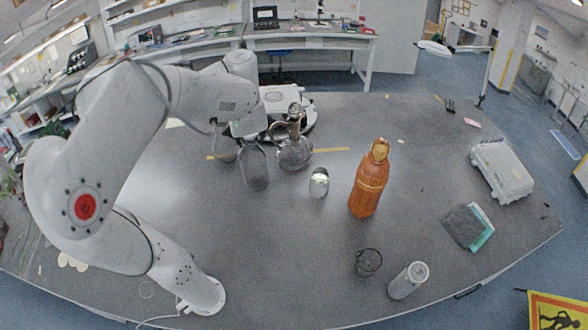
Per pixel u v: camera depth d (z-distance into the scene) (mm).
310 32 2391
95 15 2123
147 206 820
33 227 657
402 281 519
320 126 1151
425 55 4605
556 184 1857
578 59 2507
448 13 5506
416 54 3381
